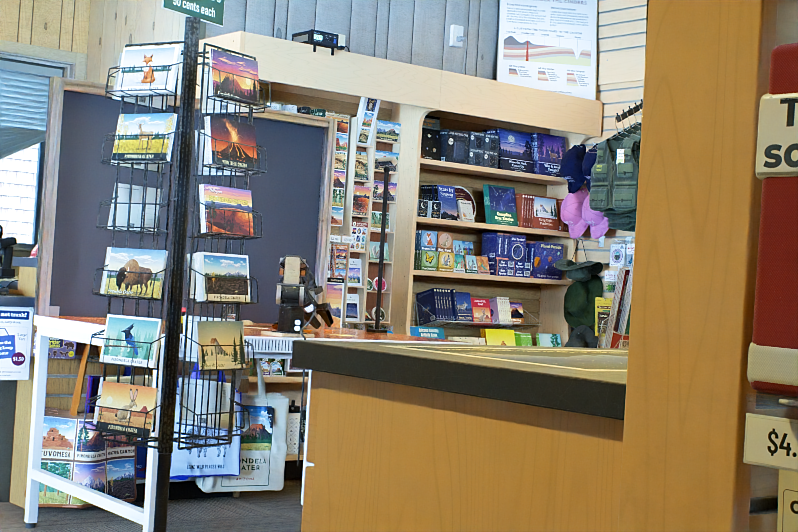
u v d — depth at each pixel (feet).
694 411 3.091
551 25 24.465
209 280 8.858
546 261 24.268
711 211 3.086
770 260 2.593
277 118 17.400
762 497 3.071
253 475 18.135
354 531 4.400
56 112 15.566
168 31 21.263
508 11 24.417
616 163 22.450
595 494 3.545
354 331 16.628
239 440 17.881
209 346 8.912
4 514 16.198
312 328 16.760
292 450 20.206
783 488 2.788
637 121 23.702
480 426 3.930
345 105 22.232
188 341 9.703
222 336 9.042
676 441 3.128
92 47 23.574
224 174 9.622
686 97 3.167
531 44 24.361
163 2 9.021
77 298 15.889
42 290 15.481
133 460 17.118
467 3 24.014
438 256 22.633
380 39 22.805
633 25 23.919
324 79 20.430
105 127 16.058
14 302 16.273
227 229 8.993
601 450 3.537
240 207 9.142
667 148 3.205
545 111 23.396
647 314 3.224
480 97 22.435
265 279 17.498
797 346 2.533
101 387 9.259
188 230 16.782
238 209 9.120
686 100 3.166
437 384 4.025
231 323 9.139
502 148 23.741
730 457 3.001
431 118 22.745
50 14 23.296
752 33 3.023
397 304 22.393
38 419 15.470
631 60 23.818
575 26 24.513
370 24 22.663
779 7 3.066
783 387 2.554
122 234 16.228
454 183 23.770
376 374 4.274
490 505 3.874
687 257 3.135
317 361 4.547
